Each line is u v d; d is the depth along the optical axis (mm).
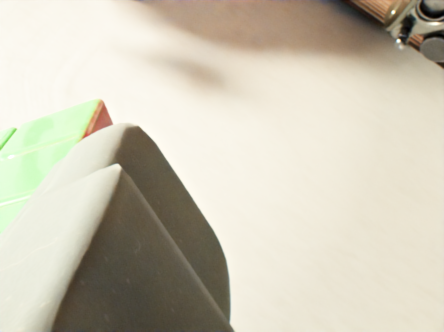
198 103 284
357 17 341
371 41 331
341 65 315
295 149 277
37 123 102
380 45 330
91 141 63
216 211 251
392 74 318
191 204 70
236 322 224
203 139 272
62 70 282
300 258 244
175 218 61
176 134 271
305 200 261
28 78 277
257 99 291
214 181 260
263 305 229
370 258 248
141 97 280
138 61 293
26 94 272
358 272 243
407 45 335
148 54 297
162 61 295
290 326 225
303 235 250
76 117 95
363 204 264
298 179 267
